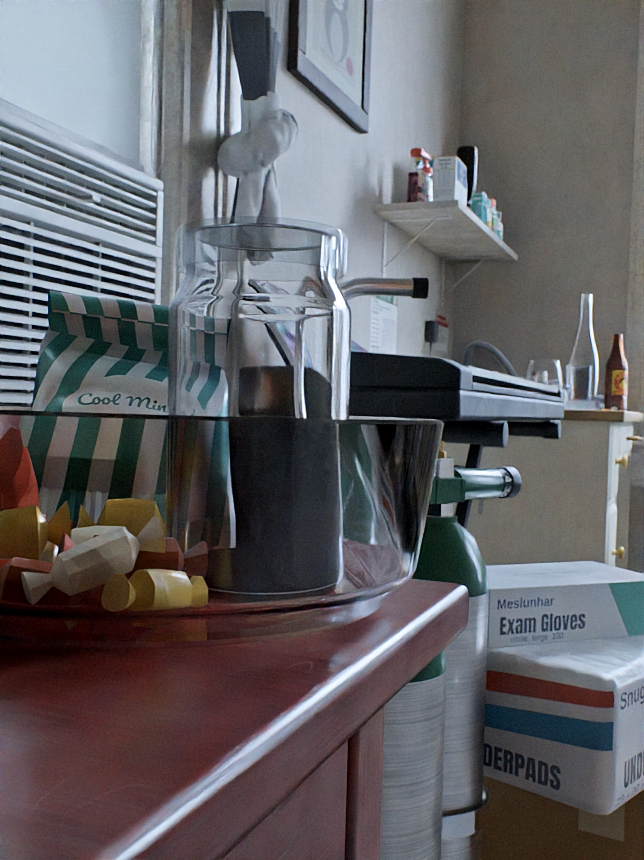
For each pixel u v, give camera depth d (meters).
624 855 0.963
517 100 2.955
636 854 0.957
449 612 0.335
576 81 2.884
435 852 0.719
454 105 2.951
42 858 0.138
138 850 0.146
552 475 2.054
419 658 0.298
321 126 1.921
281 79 1.729
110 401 0.374
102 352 0.414
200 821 0.164
